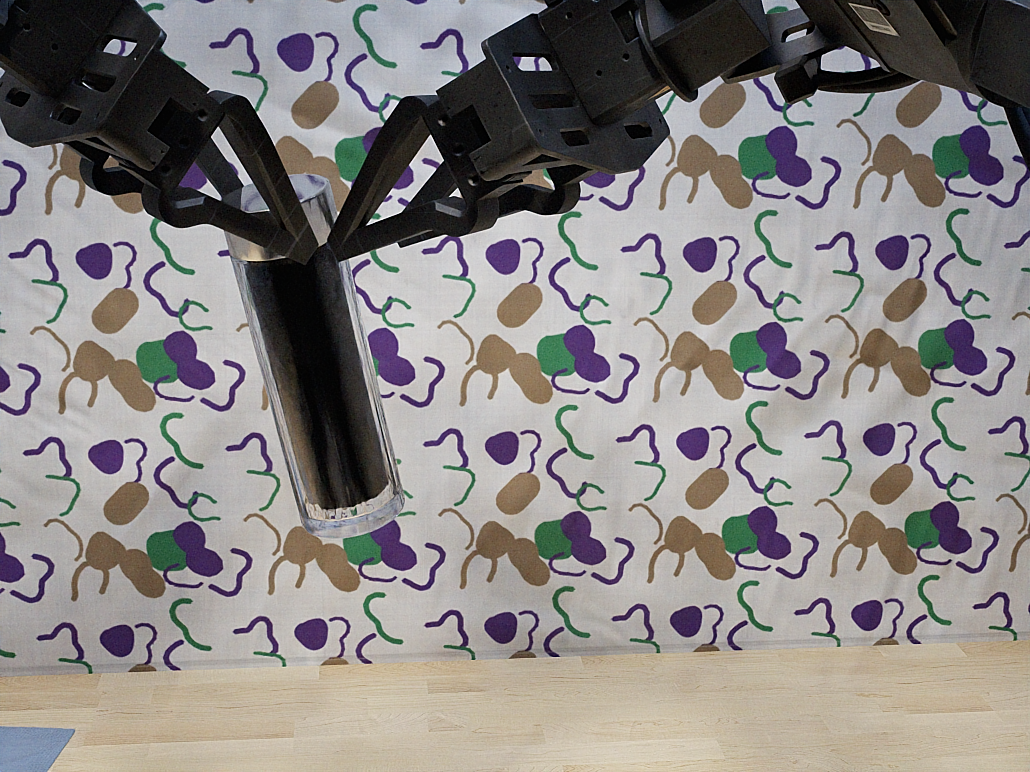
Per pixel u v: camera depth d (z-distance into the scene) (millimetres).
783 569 1295
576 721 1185
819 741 1158
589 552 1274
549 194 655
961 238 1239
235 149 607
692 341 1238
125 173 652
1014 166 1228
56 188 1160
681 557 1283
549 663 1283
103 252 1175
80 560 1233
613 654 1299
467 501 1253
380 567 1260
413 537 1256
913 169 1221
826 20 558
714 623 1301
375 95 1166
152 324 1192
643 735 1165
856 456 1276
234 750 1138
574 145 611
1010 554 1312
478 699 1219
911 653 1307
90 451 1212
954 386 1270
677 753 1139
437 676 1258
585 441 1250
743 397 1254
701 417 1255
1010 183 1231
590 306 1223
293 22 1147
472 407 1234
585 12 586
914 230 1233
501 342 1223
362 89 1164
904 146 1215
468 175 573
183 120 576
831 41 577
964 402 1274
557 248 1208
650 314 1229
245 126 589
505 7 1159
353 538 1251
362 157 1176
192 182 1168
